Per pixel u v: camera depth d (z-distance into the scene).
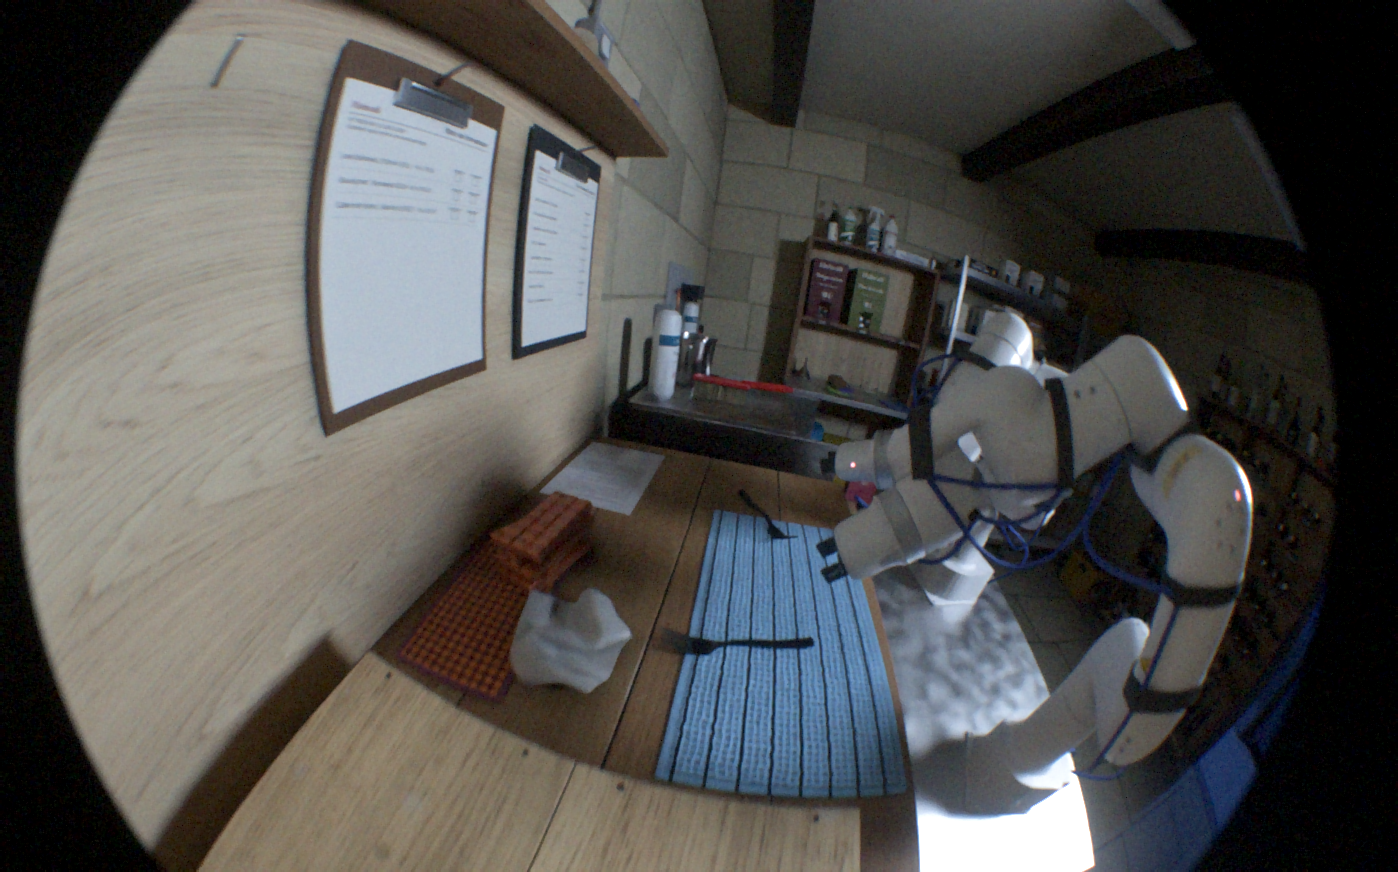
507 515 0.557
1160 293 0.967
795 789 0.236
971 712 0.362
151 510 0.069
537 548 0.397
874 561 0.312
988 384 0.245
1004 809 0.203
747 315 2.186
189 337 0.089
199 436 0.111
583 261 0.605
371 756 0.129
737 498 0.694
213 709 0.085
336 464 0.247
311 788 0.088
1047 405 0.208
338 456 0.248
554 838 0.124
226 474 0.136
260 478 0.168
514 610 0.392
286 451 0.192
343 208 0.176
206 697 0.083
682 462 0.802
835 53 0.941
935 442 0.286
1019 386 0.223
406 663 0.289
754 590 0.476
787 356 2.047
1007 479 0.241
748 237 1.993
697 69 0.967
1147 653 0.092
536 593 0.380
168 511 0.084
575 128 0.453
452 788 0.133
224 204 0.080
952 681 0.419
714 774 0.251
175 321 0.075
